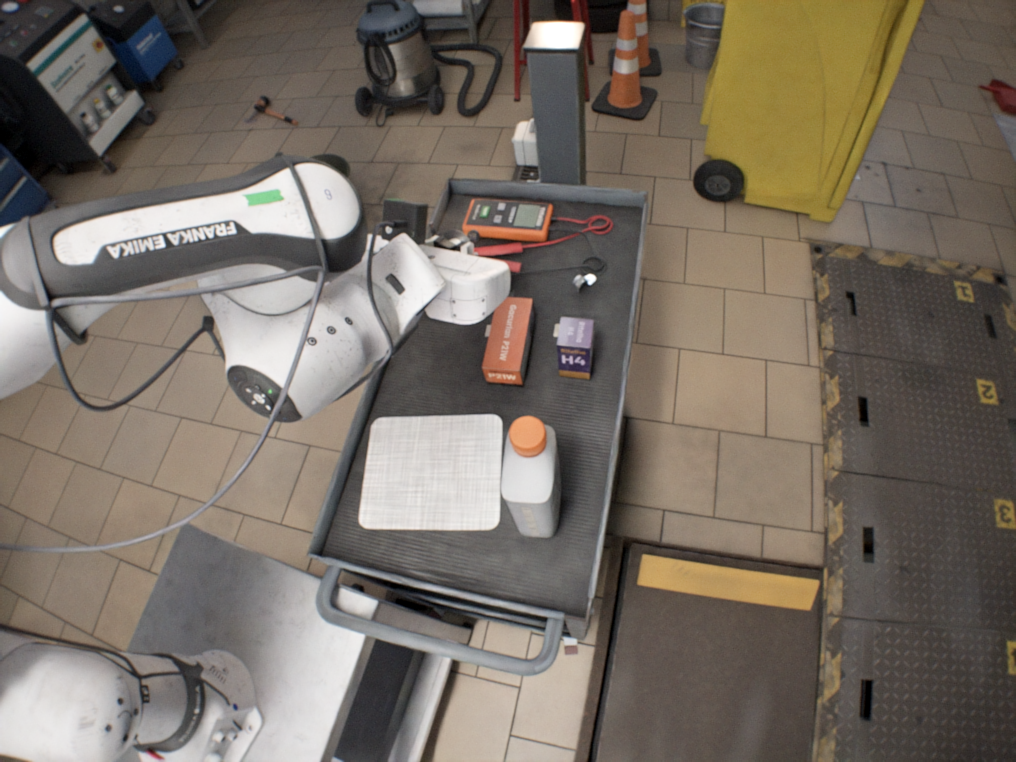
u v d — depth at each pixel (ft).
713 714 4.204
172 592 2.616
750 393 5.625
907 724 3.886
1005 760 3.581
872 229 6.483
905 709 3.947
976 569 4.392
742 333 5.985
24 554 5.701
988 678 3.917
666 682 4.389
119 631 5.139
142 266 0.970
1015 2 9.152
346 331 1.499
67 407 6.726
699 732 4.150
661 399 5.724
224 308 1.377
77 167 9.865
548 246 3.418
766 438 5.365
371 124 8.768
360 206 1.308
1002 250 6.090
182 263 1.025
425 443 2.861
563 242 3.420
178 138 9.600
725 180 6.588
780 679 4.254
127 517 5.800
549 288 3.257
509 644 4.743
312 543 2.537
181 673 1.907
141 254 0.969
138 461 6.153
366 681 3.774
